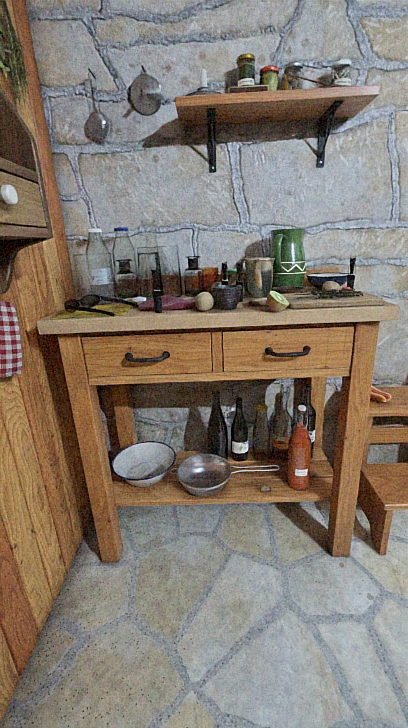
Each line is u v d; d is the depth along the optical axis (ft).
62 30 3.304
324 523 4.120
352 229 3.881
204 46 3.334
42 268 3.357
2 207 1.773
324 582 3.411
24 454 2.917
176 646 2.927
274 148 3.616
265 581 3.450
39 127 3.394
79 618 3.184
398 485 3.665
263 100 3.008
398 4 3.211
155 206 3.818
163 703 2.565
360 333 2.832
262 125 3.546
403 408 3.819
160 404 4.646
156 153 3.643
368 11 3.229
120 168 3.695
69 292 3.956
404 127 3.535
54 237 3.637
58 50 3.357
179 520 4.268
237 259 3.999
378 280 4.059
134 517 4.347
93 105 3.431
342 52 3.338
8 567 2.650
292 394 4.575
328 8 3.225
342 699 2.541
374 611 3.128
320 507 4.369
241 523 4.175
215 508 4.432
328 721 2.428
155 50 3.349
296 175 3.698
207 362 2.949
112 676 2.741
